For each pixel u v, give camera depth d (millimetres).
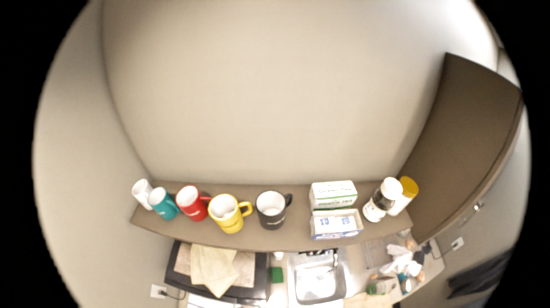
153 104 301
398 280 515
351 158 453
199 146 408
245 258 507
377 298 463
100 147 225
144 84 256
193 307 428
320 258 728
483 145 116
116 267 186
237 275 446
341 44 237
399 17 158
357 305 467
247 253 525
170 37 195
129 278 222
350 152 436
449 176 248
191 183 513
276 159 449
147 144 389
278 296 559
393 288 483
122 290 154
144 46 186
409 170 445
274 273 643
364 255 710
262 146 416
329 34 225
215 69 270
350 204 422
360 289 543
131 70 215
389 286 507
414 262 554
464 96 157
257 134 390
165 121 342
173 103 310
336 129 382
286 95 321
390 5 143
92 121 177
